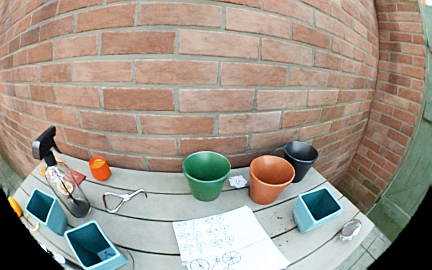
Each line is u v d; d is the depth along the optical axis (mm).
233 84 396
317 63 444
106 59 316
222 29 363
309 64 438
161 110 373
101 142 351
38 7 187
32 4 162
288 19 392
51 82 274
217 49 368
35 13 186
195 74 372
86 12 268
